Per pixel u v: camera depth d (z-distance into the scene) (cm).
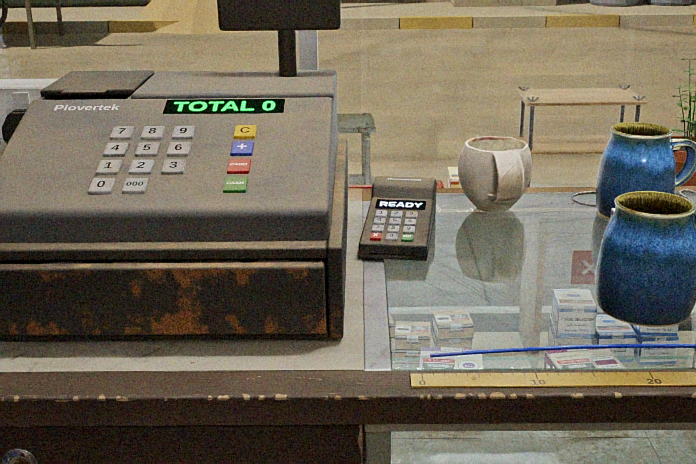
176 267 82.9
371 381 80.1
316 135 94.1
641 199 92.8
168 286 83.4
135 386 79.9
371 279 101.2
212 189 86.6
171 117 97.4
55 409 78.8
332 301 85.0
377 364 83.1
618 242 88.7
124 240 85.1
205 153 91.7
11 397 78.5
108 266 83.2
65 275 83.1
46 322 84.8
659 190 114.6
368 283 100.2
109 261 99.1
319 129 95.0
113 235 84.9
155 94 101.7
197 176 88.4
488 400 78.0
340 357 84.3
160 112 98.2
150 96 101.7
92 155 91.7
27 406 78.7
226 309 84.1
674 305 88.0
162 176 88.5
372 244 105.3
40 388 79.8
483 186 117.7
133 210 84.3
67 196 86.1
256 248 83.4
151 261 99.8
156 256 83.6
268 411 78.6
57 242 85.1
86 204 85.0
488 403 78.1
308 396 78.1
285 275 82.9
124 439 81.1
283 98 100.3
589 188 130.7
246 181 87.0
